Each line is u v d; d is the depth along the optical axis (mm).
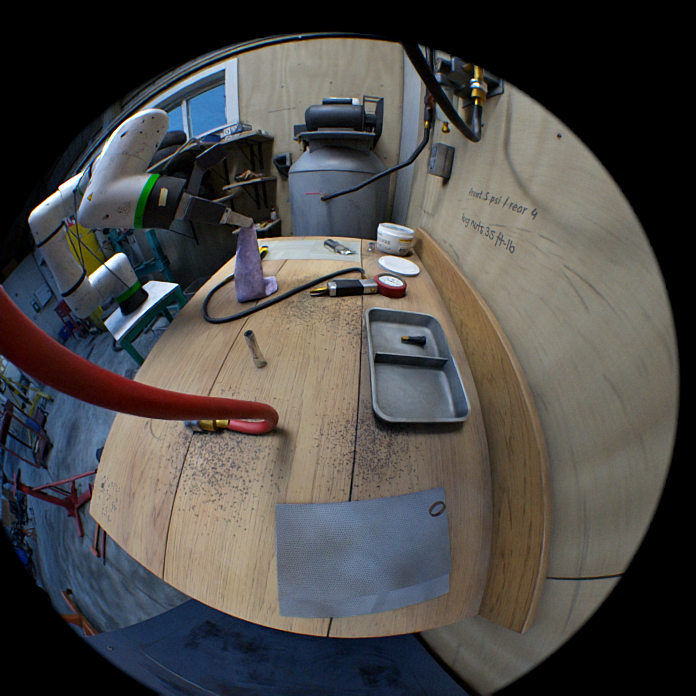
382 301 387
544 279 123
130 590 356
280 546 164
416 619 103
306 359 301
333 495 199
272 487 203
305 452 226
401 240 486
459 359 304
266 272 466
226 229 1176
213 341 328
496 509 162
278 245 588
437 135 211
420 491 195
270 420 193
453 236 337
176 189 148
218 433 236
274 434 238
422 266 510
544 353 142
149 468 200
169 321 915
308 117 284
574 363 96
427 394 266
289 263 493
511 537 117
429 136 252
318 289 380
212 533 166
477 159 141
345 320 350
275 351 310
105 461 191
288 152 677
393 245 507
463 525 167
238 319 358
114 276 395
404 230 526
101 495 157
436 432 236
